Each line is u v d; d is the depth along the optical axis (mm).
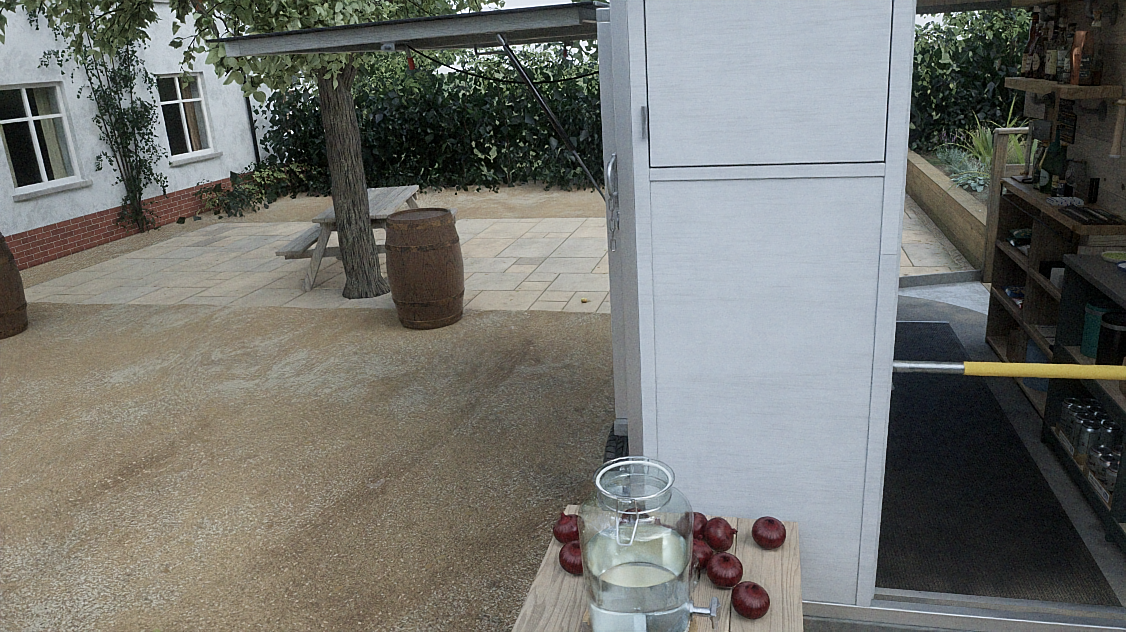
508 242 9177
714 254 2006
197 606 3191
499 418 4714
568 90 12499
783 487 2166
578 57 22920
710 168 1934
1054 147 3414
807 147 1859
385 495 3951
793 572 1954
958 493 2816
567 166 12885
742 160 1905
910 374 3831
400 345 6059
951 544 2536
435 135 13346
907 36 1736
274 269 8676
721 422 2149
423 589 3221
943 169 9669
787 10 1775
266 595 3238
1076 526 2577
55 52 9718
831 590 2233
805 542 2204
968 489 2835
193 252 9802
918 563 2458
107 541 3686
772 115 1855
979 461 3013
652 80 1896
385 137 13610
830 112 1822
